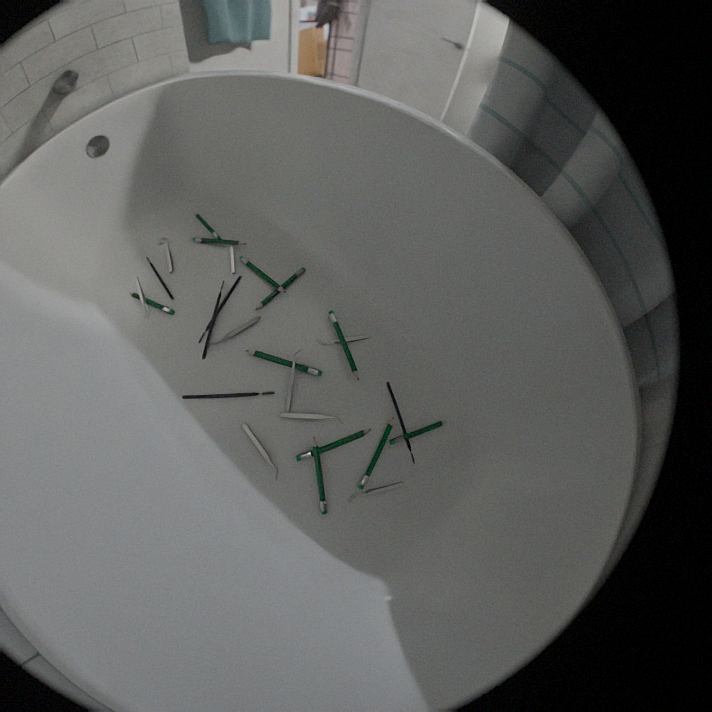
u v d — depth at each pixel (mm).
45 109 193
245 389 443
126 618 81
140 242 570
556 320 182
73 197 420
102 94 281
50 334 296
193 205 610
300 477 388
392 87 974
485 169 166
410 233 339
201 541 254
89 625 51
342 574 307
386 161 274
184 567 191
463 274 302
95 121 308
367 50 767
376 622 199
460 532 283
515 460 286
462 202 228
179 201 613
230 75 286
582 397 154
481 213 214
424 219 300
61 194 385
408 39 468
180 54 296
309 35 1015
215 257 546
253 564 274
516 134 121
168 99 365
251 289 514
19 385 175
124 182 501
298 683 71
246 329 483
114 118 337
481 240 240
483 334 325
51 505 122
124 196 528
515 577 112
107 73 229
